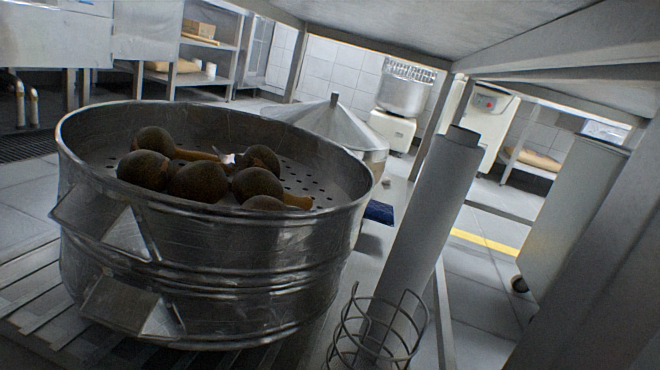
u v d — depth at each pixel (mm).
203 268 405
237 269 417
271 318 478
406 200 1375
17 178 1177
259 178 524
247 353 531
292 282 465
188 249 394
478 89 2813
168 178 518
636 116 1344
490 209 1597
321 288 531
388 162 2745
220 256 404
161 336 415
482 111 2854
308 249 458
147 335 399
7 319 435
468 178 455
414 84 2731
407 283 514
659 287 160
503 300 1280
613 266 165
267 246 418
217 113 827
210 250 398
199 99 3064
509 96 2772
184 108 781
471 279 1365
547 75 597
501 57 584
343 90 3727
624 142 1396
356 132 1187
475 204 1608
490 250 1676
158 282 406
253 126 861
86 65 1565
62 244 482
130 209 376
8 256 526
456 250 1576
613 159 939
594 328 174
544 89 1399
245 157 632
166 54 2066
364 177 681
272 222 405
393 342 558
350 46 3575
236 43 3024
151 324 404
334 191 748
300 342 578
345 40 1537
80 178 393
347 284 762
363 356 563
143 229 383
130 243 377
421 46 1169
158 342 441
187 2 3186
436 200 466
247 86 3405
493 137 2890
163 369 470
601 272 171
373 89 3646
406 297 522
